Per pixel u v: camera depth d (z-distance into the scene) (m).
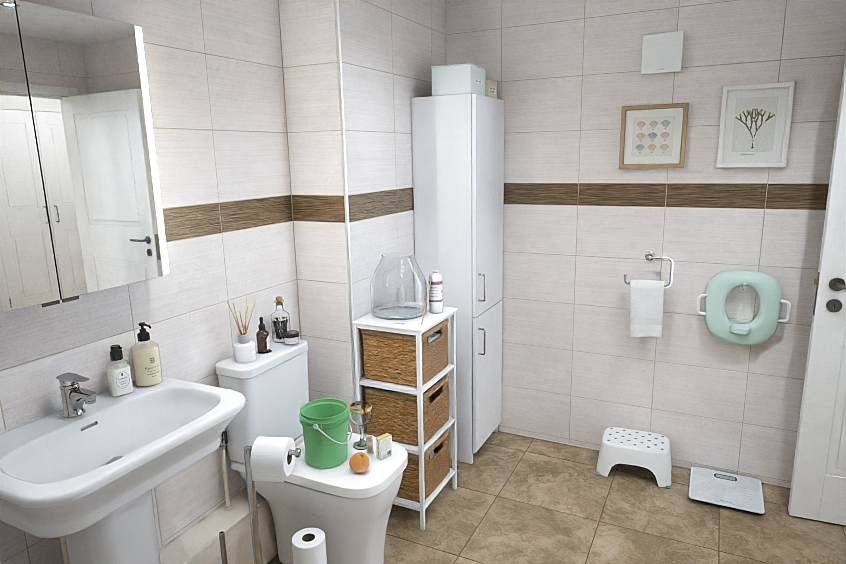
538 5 2.791
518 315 3.152
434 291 2.475
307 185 2.398
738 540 2.364
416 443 2.433
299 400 2.335
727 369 2.741
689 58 2.558
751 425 2.743
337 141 2.293
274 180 2.345
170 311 1.940
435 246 2.832
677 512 2.555
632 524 2.480
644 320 2.774
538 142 2.920
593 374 3.032
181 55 1.900
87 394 1.539
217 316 2.128
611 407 3.025
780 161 2.471
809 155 2.435
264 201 2.302
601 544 2.358
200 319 2.057
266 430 2.171
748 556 2.270
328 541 2.118
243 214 2.205
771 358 2.650
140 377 1.769
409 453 2.461
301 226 2.454
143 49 1.658
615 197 2.810
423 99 2.709
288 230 2.445
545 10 2.782
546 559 2.278
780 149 2.463
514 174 3.007
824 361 2.336
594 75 2.743
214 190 2.069
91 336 1.696
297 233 2.470
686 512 2.554
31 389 1.556
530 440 3.222
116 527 1.501
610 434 2.906
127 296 1.792
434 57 2.927
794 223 2.507
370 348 2.438
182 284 1.975
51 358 1.597
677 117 2.610
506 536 2.419
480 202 2.751
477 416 2.944
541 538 2.402
